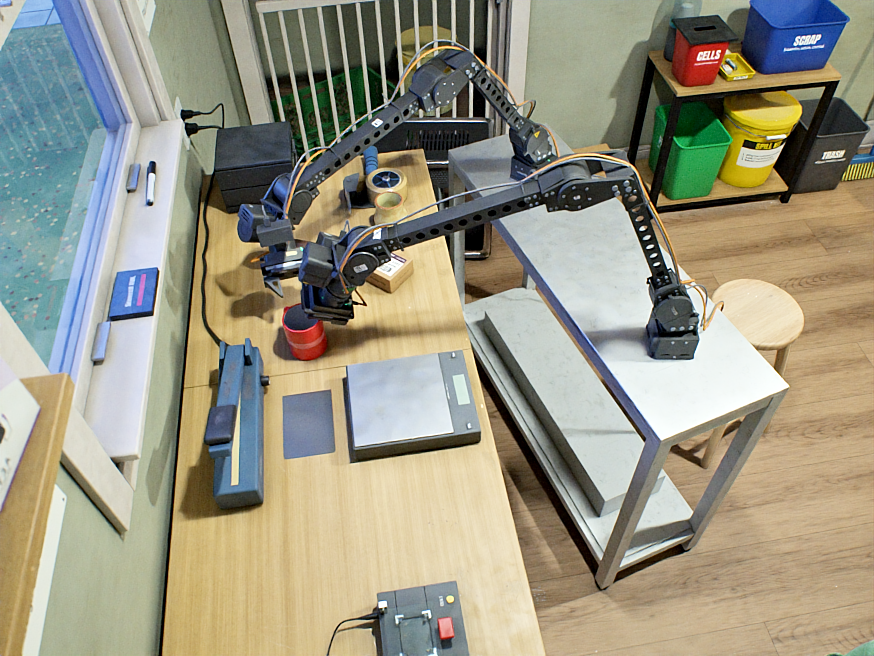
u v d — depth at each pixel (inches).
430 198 72.48
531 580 82.63
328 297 55.09
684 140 124.40
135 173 58.20
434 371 56.07
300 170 56.82
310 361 59.38
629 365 61.57
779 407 96.77
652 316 58.15
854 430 93.98
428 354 57.19
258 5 100.72
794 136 121.02
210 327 62.19
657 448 57.68
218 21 99.22
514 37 107.07
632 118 122.07
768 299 80.76
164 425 53.95
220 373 55.78
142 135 62.96
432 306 62.92
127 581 42.56
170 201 56.90
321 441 54.32
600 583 80.40
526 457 93.17
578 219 73.96
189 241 69.36
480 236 117.31
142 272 50.84
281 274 60.06
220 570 47.99
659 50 111.51
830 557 82.96
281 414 56.05
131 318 48.74
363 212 71.42
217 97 94.52
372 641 44.69
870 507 86.81
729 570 82.48
